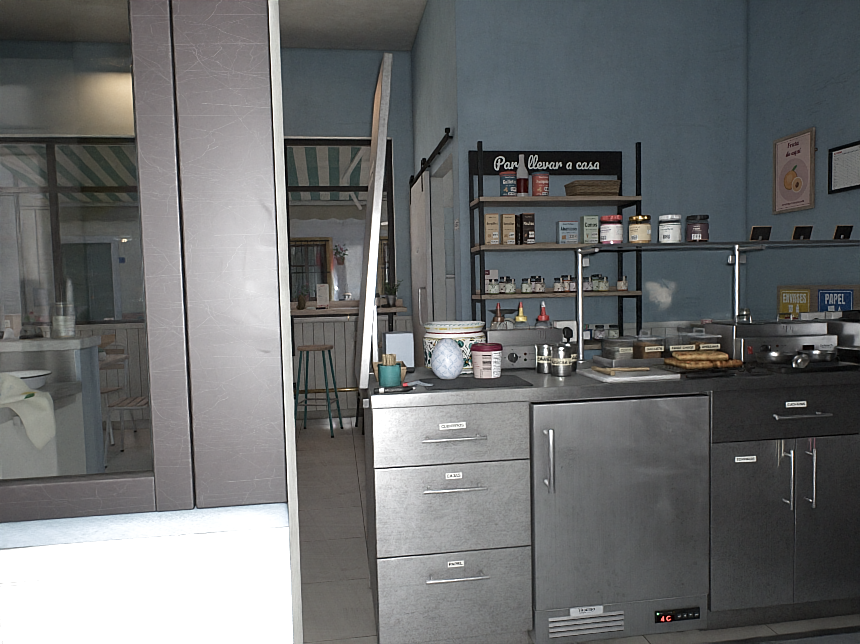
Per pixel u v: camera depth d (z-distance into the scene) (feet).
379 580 6.466
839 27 11.206
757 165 13.483
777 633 7.183
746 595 7.076
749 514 7.023
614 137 13.377
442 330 7.501
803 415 6.893
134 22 2.449
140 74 2.463
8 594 2.239
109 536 2.334
